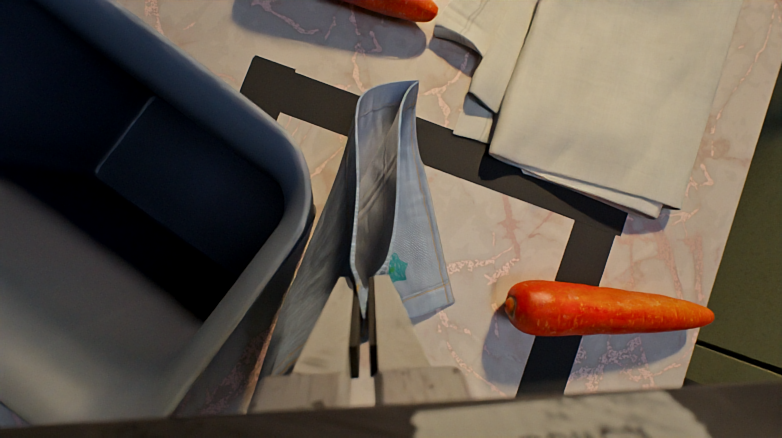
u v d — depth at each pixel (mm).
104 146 239
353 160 147
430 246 247
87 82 203
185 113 142
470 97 254
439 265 247
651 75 243
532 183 254
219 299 205
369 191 182
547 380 247
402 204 249
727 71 262
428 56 258
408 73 256
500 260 251
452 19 253
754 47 263
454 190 253
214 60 254
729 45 244
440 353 246
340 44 257
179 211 243
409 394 51
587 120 240
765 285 341
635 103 241
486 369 246
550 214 253
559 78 242
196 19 255
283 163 116
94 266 160
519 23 249
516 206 253
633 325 215
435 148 254
